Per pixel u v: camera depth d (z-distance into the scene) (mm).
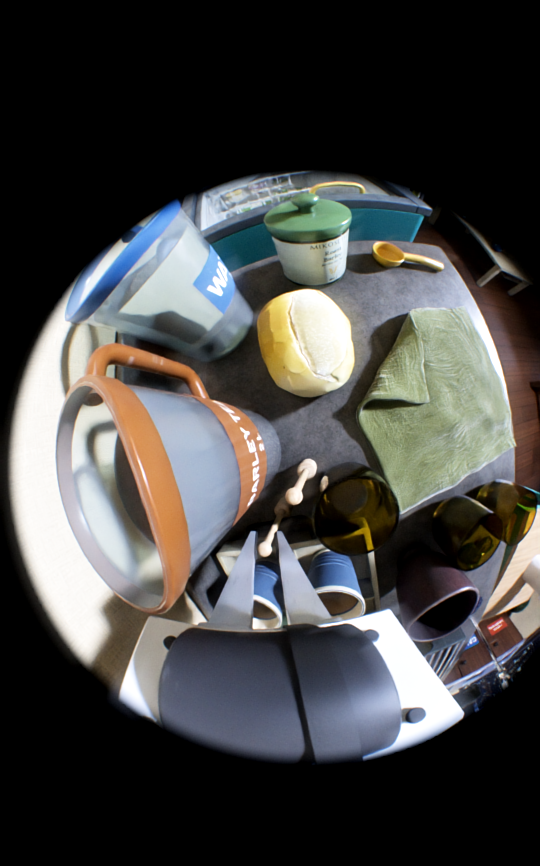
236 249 236
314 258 134
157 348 216
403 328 180
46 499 67
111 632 82
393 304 190
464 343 182
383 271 178
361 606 173
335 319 156
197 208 141
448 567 169
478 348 178
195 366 233
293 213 83
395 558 259
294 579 117
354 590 171
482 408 191
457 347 186
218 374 233
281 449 244
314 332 156
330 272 163
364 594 229
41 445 65
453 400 203
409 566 207
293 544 230
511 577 294
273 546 234
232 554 243
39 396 56
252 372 228
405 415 215
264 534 271
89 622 65
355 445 234
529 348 713
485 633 713
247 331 217
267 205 140
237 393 236
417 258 146
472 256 586
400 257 155
